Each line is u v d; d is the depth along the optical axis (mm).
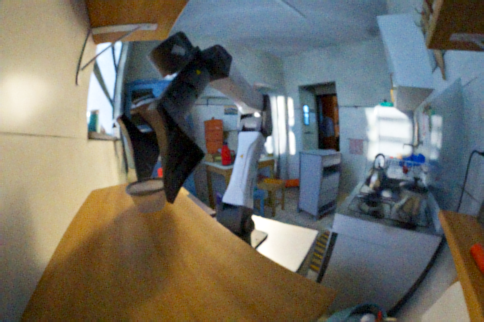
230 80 300
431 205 346
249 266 97
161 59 168
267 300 66
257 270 93
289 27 1883
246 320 52
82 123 202
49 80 54
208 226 152
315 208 1921
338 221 611
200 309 58
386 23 445
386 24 450
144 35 236
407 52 430
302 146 3466
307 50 2689
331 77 2519
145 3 130
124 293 52
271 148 3916
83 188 189
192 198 782
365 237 500
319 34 1944
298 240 446
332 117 5197
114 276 63
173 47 165
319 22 1572
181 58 183
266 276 86
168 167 179
